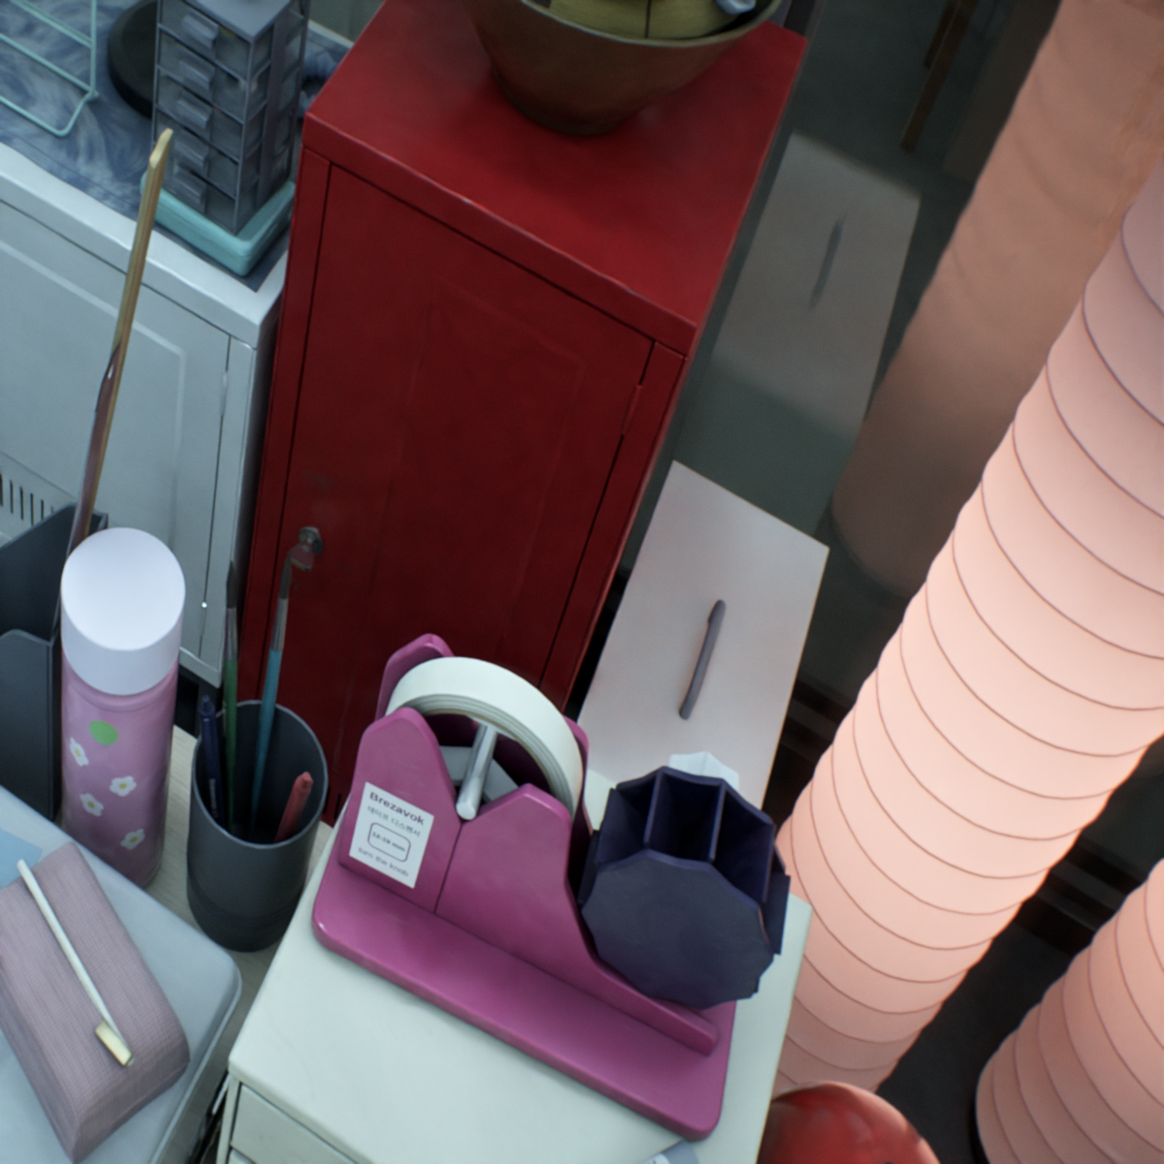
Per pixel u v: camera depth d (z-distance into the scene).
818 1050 1.553
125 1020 0.740
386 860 0.687
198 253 1.421
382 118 1.237
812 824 1.473
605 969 0.676
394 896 0.701
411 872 0.685
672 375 1.191
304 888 0.949
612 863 0.630
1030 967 1.903
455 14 1.334
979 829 1.284
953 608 1.235
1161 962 1.436
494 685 0.621
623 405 1.232
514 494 1.343
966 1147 1.757
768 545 1.704
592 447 1.272
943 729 1.263
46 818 0.945
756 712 1.572
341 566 1.515
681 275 1.185
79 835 0.886
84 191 1.444
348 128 1.223
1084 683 1.154
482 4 1.154
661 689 1.569
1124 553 1.080
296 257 1.317
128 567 0.791
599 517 1.310
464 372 1.293
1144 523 1.059
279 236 1.451
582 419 1.261
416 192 1.215
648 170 1.253
